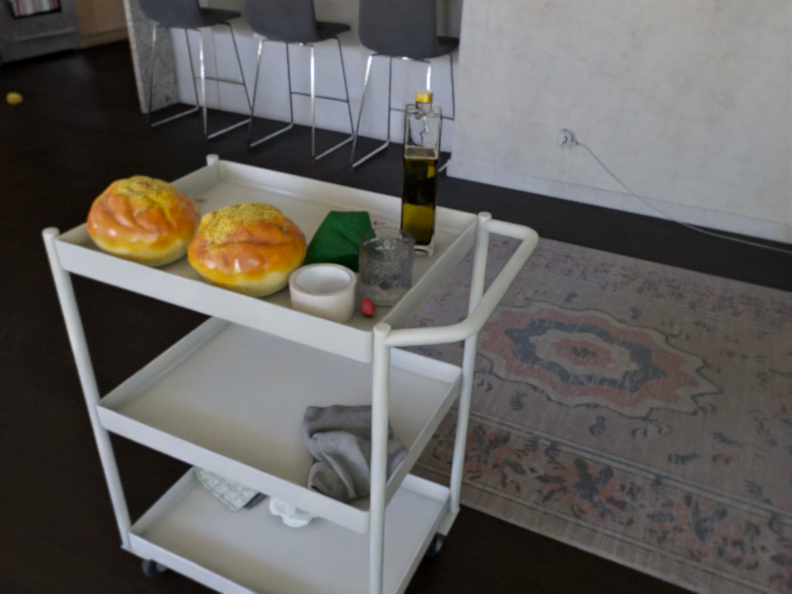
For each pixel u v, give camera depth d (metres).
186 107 4.597
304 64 4.148
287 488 1.097
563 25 3.095
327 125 4.276
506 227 1.140
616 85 3.116
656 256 2.944
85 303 2.470
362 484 1.131
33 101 4.596
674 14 2.889
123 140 3.988
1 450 1.833
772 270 2.869
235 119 4.406
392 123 4.078
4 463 1.793
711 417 2.040
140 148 3.882
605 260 2.885
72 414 1.963
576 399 2.090
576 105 3.233
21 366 2.145
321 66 4.105
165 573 1.527
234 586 1.317
